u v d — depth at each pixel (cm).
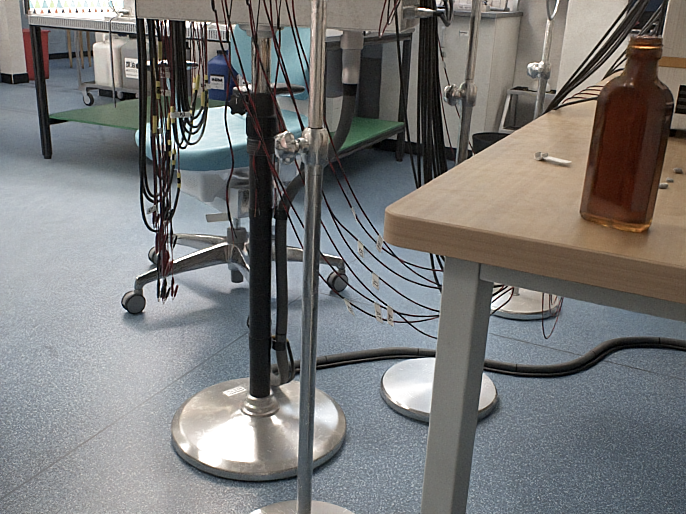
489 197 72.5
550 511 148.7
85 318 222.0
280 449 158.0
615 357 213.0
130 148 439.3
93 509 143.4
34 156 410.4
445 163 165.6
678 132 112.2
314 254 110.6
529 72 218.8
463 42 415.8
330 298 243.9
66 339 208.9
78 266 260.8
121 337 211.5
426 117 146.8
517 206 69.9
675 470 163.3
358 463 160.8
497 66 425.3
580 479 158.9
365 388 190.7
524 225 64.4
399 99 425.4
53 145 438.0
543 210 69.0
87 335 211.7
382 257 282.6
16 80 661.1
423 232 65.1
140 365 196.9
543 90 222.5
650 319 239.1
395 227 66.3
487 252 63.0
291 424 165.8
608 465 164.0
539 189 76.3
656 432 177.3
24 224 300.9
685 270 56.3
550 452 167.7
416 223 65.2
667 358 213.8
